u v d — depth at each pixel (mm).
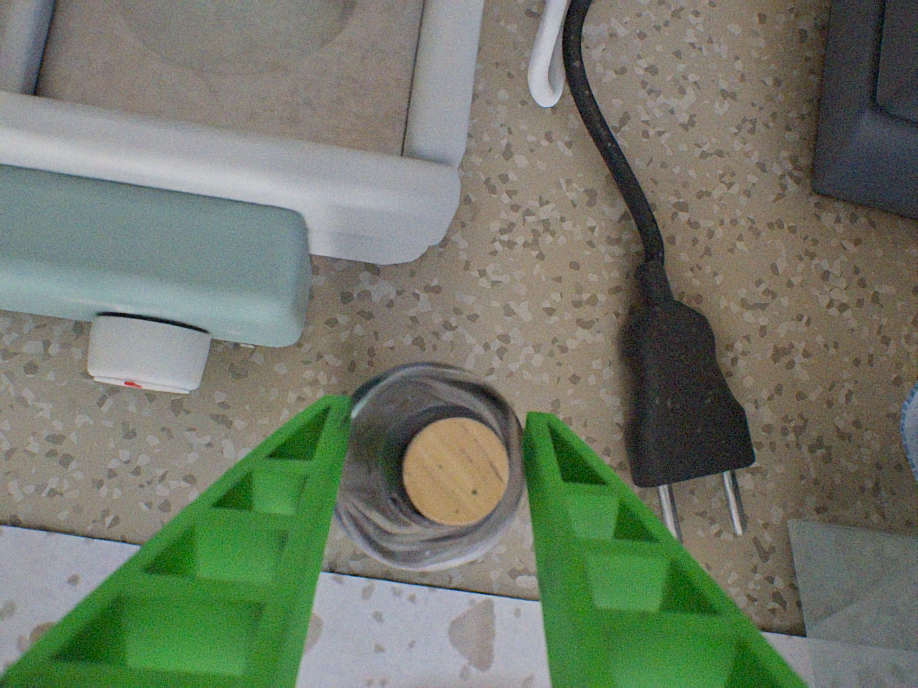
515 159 228
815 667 219
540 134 231
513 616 209
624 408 223
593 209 230
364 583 205
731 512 215
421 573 209
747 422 216
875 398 234
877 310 239
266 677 75
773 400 230
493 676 206
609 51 238
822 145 233
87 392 203
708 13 244
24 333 203
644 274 219
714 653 88
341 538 207
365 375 214
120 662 87
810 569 224
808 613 222
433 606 207
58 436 200
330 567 206
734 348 230
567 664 88
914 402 161
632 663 89
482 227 224
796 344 233
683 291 230
